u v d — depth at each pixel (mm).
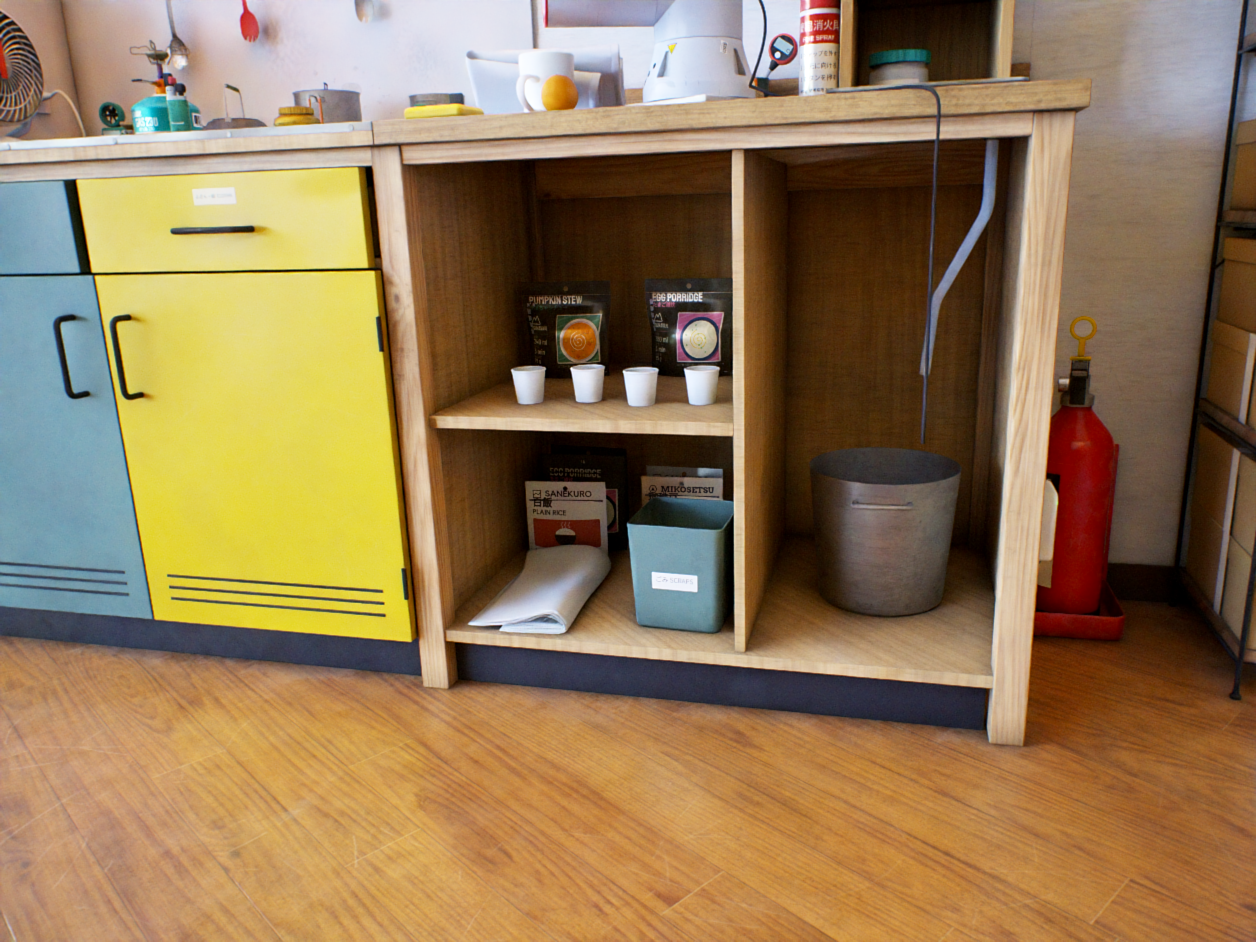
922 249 1697
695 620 1464
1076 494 1594
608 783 1265
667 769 1293
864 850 1119
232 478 1507
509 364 1762
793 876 1079
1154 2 1543
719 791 1240
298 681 1573
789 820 1177
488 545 1699
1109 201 1632
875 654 1383
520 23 1785
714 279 1657
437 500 1467
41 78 1761
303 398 1438
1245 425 1448
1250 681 1478
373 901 1061
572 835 1162
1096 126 1608
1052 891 1043
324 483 1467
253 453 1485
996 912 1015
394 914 1040
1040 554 1365
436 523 1467
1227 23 1526
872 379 1776
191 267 1427
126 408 1522
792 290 1770
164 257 1434
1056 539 1625
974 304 1699
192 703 1512
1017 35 1602
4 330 1541
